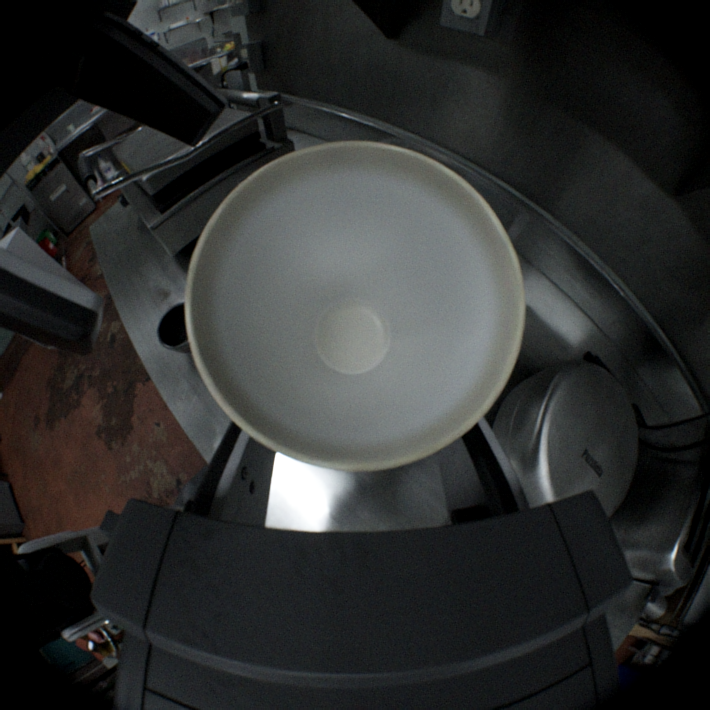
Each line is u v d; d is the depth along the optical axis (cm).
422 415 7.0
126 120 148.0
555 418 23.3
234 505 5.2
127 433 113.7
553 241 38.9
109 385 122.8
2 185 85.8
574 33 11.2
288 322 12.6
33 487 89.3
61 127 109.6
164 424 117.3
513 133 32.2
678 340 27.9
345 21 29.5
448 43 25.1
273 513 30.3
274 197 6.9
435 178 6.3
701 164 9.6
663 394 33.4
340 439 6.6
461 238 7.3
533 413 24.8
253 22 36.6
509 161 37.0
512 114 29.6
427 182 6.6
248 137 38.8
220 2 111.8
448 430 5.6
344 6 26.1
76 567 18.7
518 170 37.1
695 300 21.5
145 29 94.9
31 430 104.8
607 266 35.4
